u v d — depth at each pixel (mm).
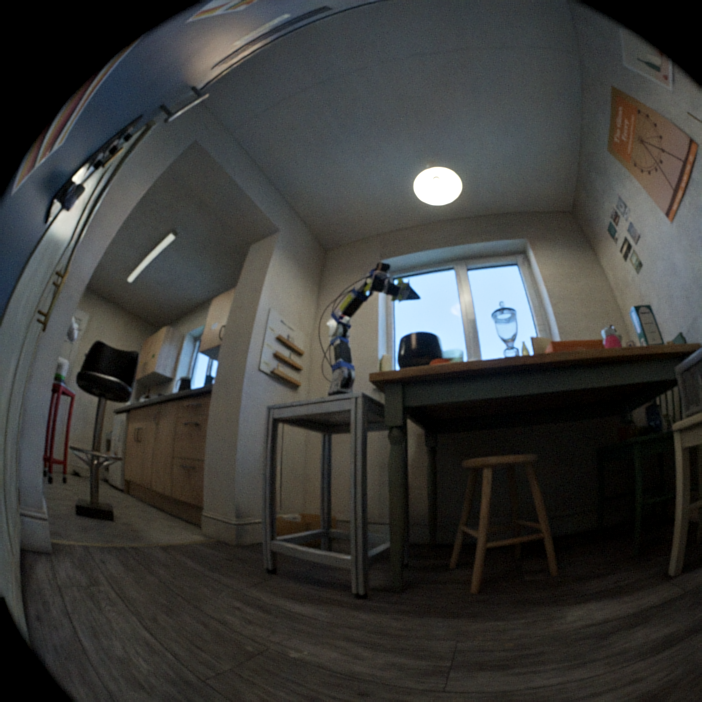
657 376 677
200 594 554
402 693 286
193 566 752
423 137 1308
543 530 813
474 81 826
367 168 1572
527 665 311
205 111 780
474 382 898
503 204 1827
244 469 1345
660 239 769
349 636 494
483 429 1472
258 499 1406
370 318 2014
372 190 1778
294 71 726
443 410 1365
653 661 149
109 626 206
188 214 1650
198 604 491
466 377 911
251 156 1308
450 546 1399
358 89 932
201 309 2942
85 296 1925
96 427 981
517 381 853
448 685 300
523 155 1328
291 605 632
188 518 1485
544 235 1748
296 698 247
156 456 1675
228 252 2239
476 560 777
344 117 1137
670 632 189
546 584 684
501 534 1368
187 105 156
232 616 488
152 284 2380
